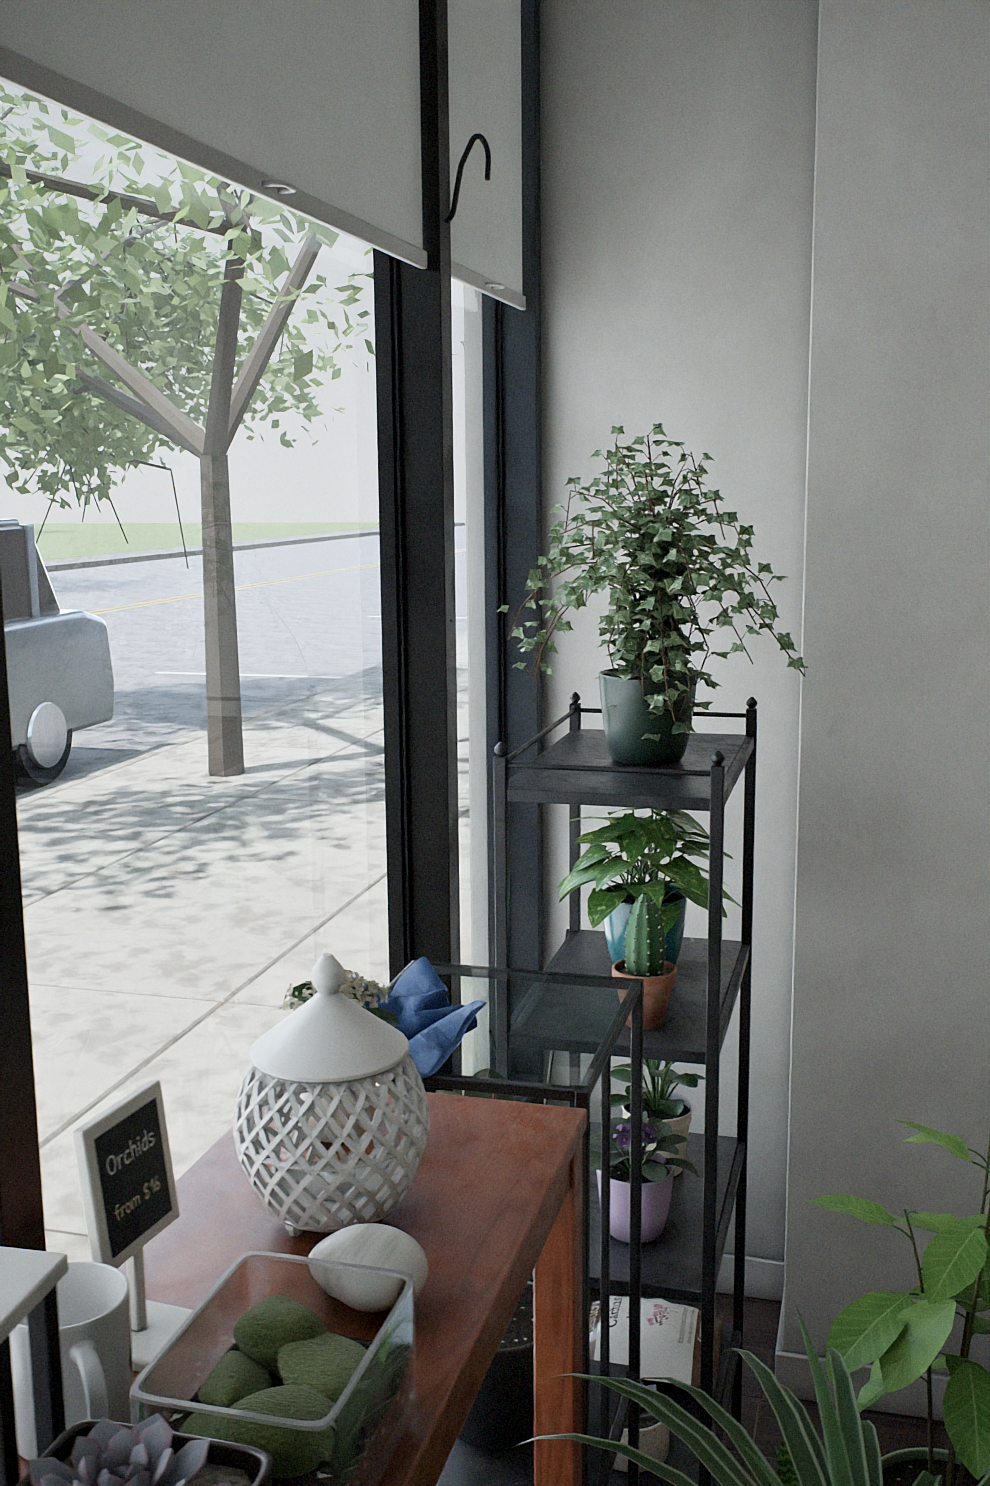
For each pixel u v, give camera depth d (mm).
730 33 2696
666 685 1992
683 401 2831
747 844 2449
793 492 2805
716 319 2789
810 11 2654
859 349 2419
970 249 2349
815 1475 1265
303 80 1756
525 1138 1382
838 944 2597
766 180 2723
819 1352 2738
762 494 2821
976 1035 2560
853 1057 2625
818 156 2385
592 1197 2346
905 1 2313
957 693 2471
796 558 2825
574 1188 1419
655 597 2036
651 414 2851
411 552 2320
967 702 2469
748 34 2688
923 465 2423
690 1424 1299
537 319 2848
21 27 1193
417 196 2186
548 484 2928
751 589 2857
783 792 2908
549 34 2781
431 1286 1130
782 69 2683
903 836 2535
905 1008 2585
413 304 2252
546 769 2154
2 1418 801
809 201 2709
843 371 2431
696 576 2063
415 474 2297
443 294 2251
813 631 2516
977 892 2518
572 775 2108
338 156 1874
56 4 1241
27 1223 1223
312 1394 892
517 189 2755
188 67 1473
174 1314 1077
